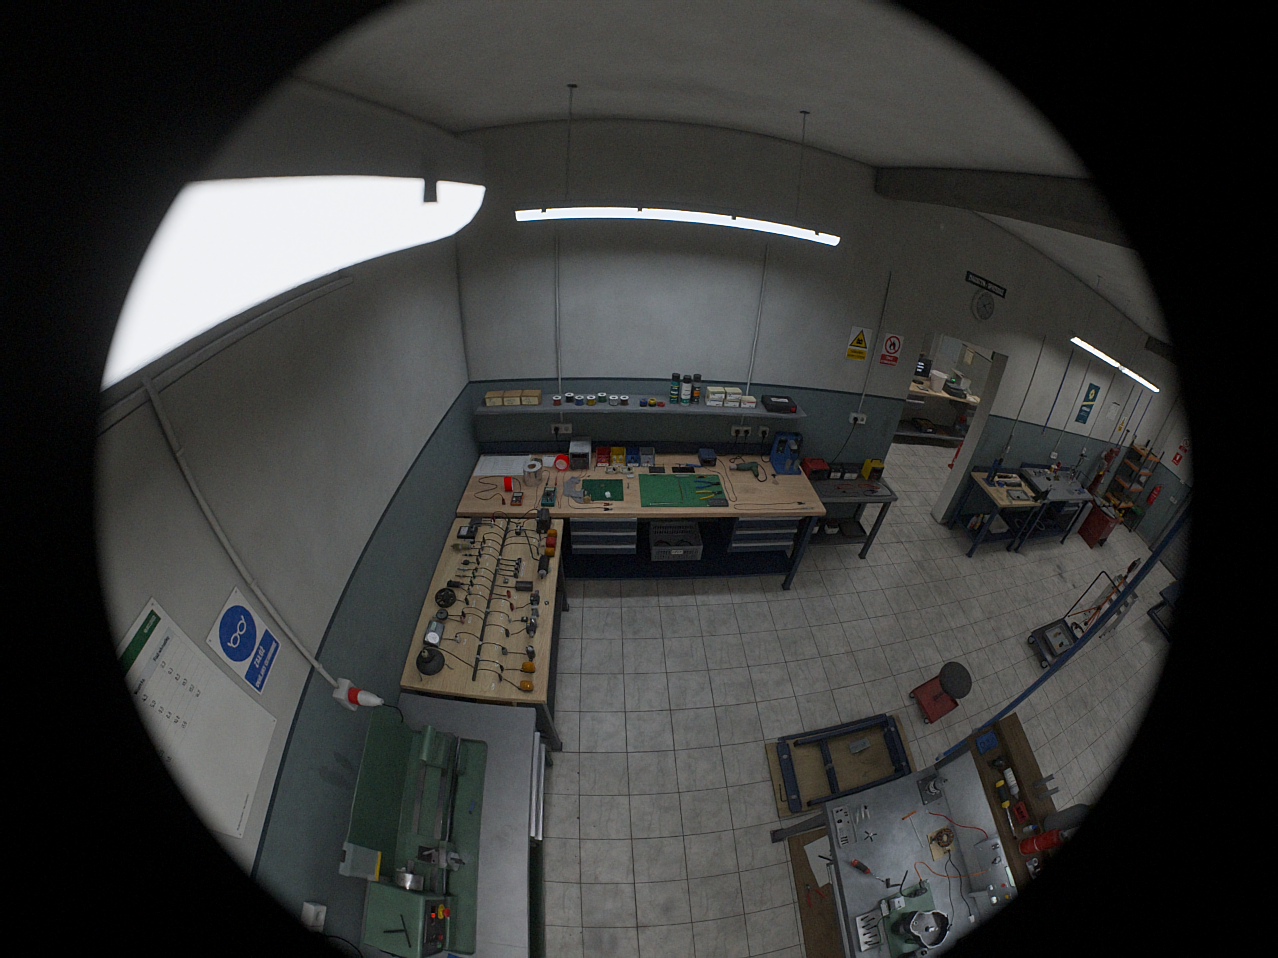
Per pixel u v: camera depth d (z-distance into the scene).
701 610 3.258
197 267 0.061
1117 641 2.434
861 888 0.940
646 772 2.195
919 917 0.713
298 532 1.075
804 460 3.417
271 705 0.785
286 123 0.067
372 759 1.108
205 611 0.602
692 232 2.381
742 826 1.884
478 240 2.297
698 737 2.400
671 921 1.384
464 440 2.896
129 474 0.388
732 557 3.463
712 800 2.039
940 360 7.327
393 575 1.790
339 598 1.302
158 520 0.473
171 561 0.506
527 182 2.092
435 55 0.690
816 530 3.665
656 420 3.237
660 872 1.651
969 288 2.510
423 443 2.177
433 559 2.313
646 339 2.838
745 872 1.628
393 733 1.318
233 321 0.719
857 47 0.572
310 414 1.131
